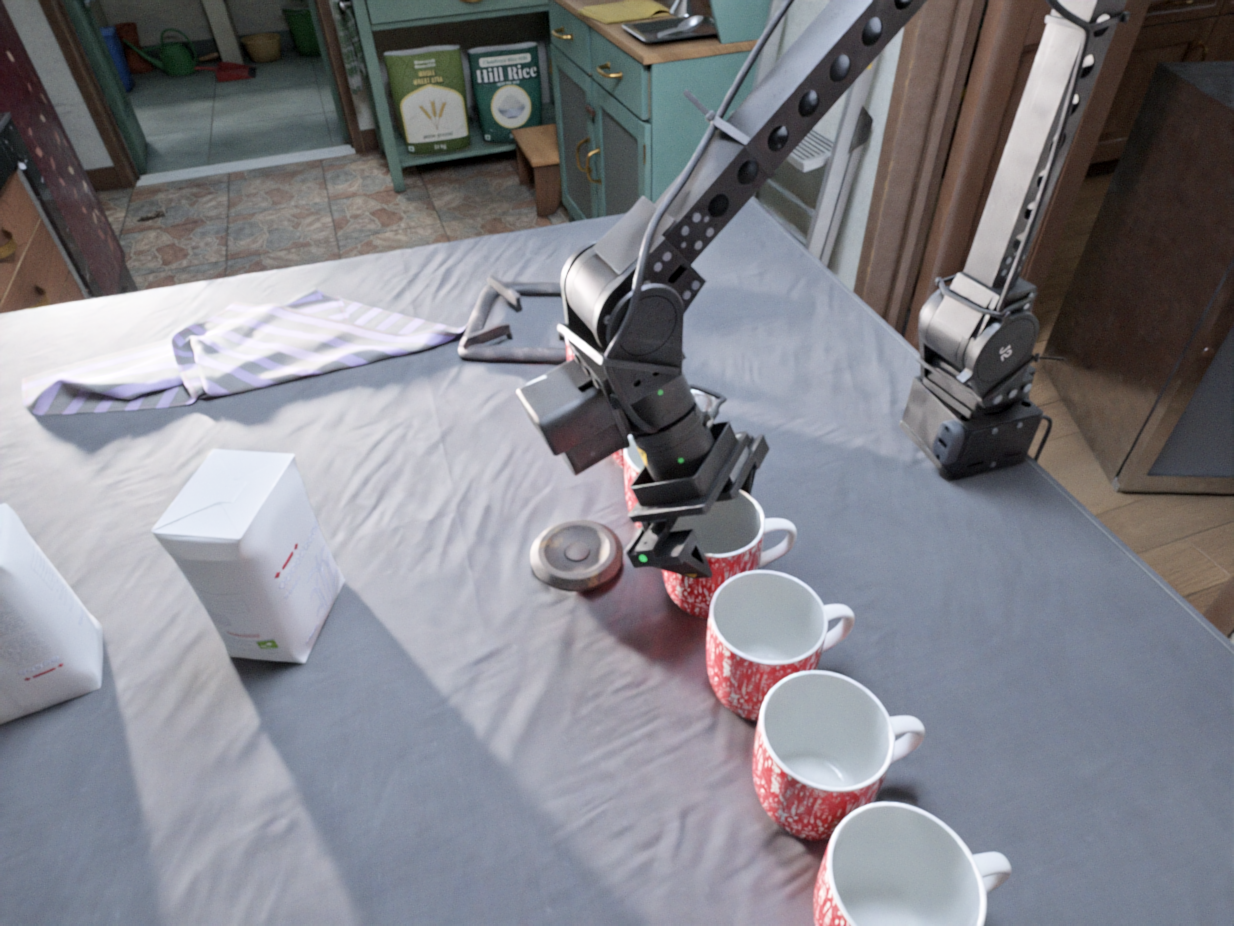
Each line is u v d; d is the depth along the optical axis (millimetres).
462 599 704
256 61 4870
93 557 756
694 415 589
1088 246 2002
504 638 671
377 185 3370
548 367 971
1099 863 522
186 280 2784
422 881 527
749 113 494
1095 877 515
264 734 611
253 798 573
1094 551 723
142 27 4770
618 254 500
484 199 3226
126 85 4474
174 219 3173
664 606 691
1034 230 661
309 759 594
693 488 578
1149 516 1795
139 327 1072
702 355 980
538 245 1219
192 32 4868
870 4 465
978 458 784
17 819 567
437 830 552
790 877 521
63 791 581
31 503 816
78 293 1980
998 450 785
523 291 1094
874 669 637
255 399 940
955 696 617
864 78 1584
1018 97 1638
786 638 633
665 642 663
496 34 3546
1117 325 1863
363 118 3578
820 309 1053
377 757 594
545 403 550
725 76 1968
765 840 540
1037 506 768
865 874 512
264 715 623
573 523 744
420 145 3257
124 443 885
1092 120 1790
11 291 1621
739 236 1221
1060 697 614
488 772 582
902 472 810
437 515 784
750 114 493
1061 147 615
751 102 497
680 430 583
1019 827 541
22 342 1053
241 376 952
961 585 699
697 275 511
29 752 606
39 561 592
